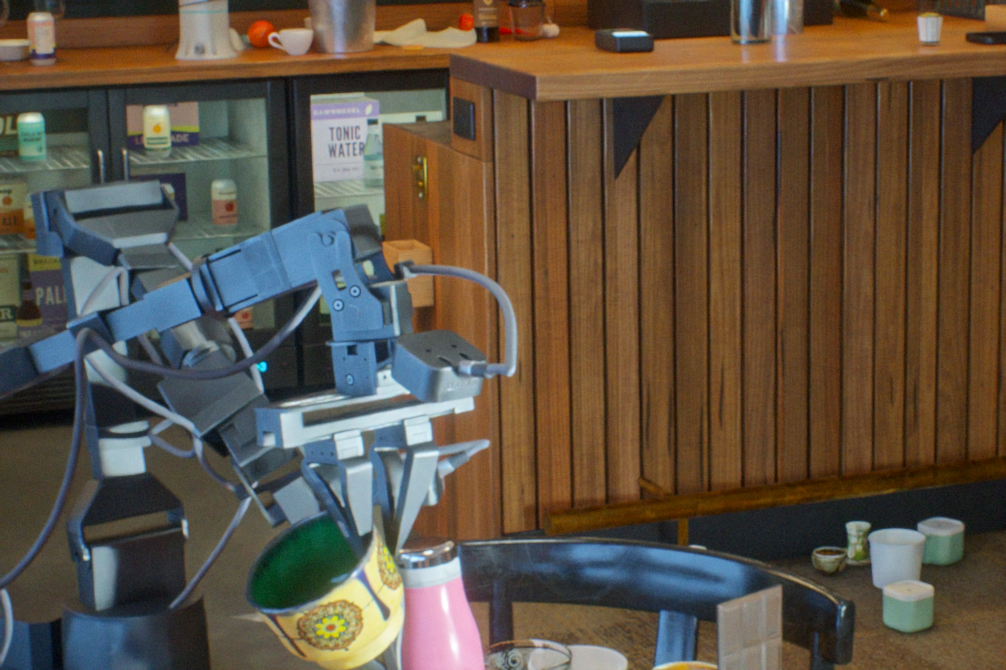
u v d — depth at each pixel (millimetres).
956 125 5091
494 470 4848
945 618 4760
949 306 5167
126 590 2160
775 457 5095
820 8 7143
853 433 5138
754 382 5027
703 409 4997
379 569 1601
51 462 5991
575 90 4410
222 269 1616
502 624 2741
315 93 6412
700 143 4882
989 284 5196
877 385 5140
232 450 1943
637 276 4887
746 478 5062
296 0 6945
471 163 4784
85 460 6006
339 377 1607
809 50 4757
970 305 5192
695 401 4987
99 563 2139
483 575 2733
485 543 2730
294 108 6402
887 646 4605
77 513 2144
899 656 4550
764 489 4832
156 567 2175
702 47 4843
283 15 6927
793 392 5068
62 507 1675
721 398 5008
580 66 4507
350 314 1580
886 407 5158
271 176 6412
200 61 6327
